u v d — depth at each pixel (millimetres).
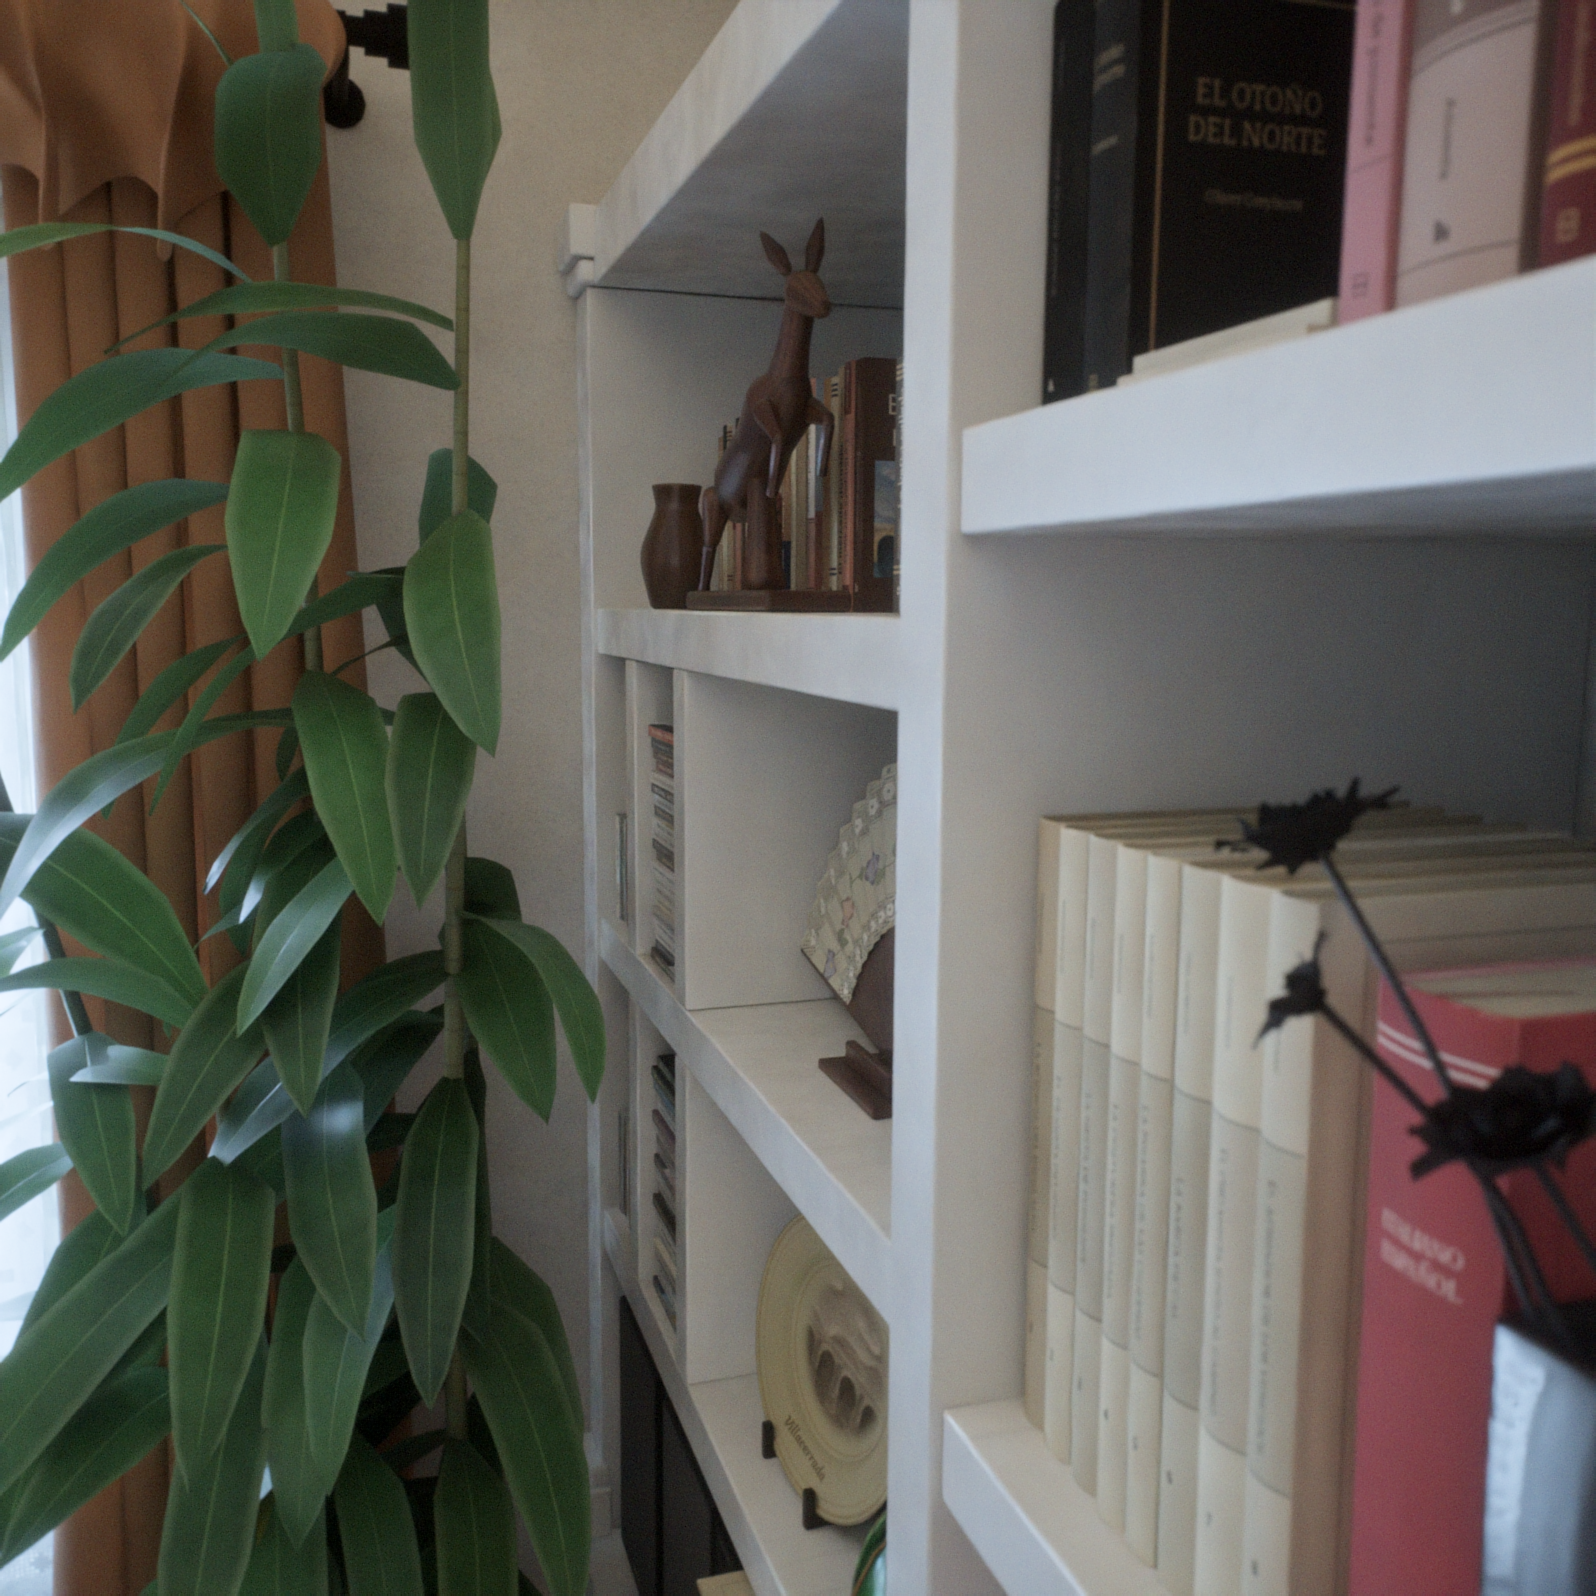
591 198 1502
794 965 1199
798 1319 1154
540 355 1506
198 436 1271
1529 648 747
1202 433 464
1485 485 370
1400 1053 435
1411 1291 433
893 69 857
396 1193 1261
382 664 1496
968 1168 684
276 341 981
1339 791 722
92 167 1208
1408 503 435
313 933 1010
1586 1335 403
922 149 651
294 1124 1111
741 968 1185
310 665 1140
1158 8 563
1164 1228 565
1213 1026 531
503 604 1526
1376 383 388
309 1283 1135
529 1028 1135
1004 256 633
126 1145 1076
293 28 1051
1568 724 761
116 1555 1384
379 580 1070
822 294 1001
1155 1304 571
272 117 964
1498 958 497
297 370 1105
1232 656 694
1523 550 738
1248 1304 516
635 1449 1496
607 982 1539
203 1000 1044
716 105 993
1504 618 740
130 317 1248
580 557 1537
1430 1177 424
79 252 1231
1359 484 395
